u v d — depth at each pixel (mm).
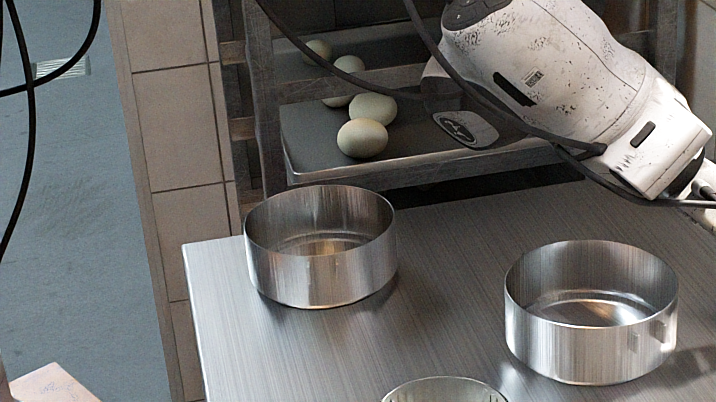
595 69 878
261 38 1276
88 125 3794
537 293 1015
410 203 1624
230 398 940
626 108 888
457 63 922
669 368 933
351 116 1539
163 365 2602
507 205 1185
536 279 1009
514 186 1646
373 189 1404
